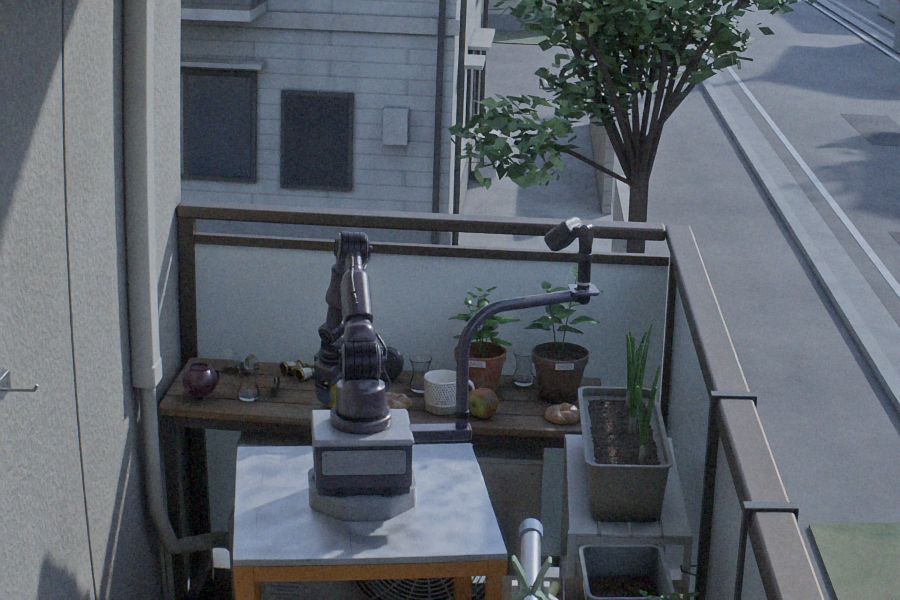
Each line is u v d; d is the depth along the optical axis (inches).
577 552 130.36
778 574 76.59
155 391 127.32
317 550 107.62
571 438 128.80
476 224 144.49
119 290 121.64
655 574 105.16
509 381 145.69
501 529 137.98
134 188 122.13
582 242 120.76
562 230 120.44
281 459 123.29
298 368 140.86
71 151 106.78
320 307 146.10
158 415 135.86
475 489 121.12
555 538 153.38
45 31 99.09
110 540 117.80
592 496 112.32
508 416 136.69
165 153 136.89
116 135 119.35
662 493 112.71
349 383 113.96
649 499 112.49
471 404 135.41
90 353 112.89
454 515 115.92
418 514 115.50
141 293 124.03
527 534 75.94
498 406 138.95
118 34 118.41
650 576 105.57
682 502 117.29
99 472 115.07
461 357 115.69
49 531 100.97
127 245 123.11
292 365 142.43
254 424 131.99
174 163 140.73
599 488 111.80
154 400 127.21
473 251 145.87
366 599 138.65
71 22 105.16
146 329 124.72
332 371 130.86
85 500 110.98
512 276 147.13
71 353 107.66
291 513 113.31
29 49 95.80
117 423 121.00
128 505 124.14
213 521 149.86
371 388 114.27
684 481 130.40
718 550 105.83
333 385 131.83
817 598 74.11
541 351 143.23
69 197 106.65
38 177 99.02
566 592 104.18
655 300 148.90
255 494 115.96
